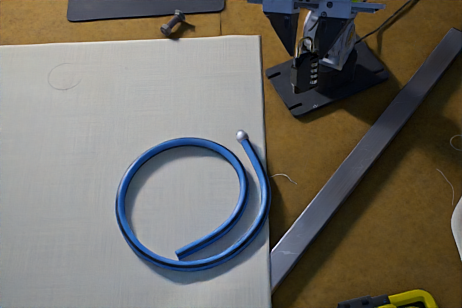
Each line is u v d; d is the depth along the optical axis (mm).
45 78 1398
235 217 1189
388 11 1461
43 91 1380
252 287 1118
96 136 1313
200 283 1139
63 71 1406
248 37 1435
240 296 1110
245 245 1155
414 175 1241
